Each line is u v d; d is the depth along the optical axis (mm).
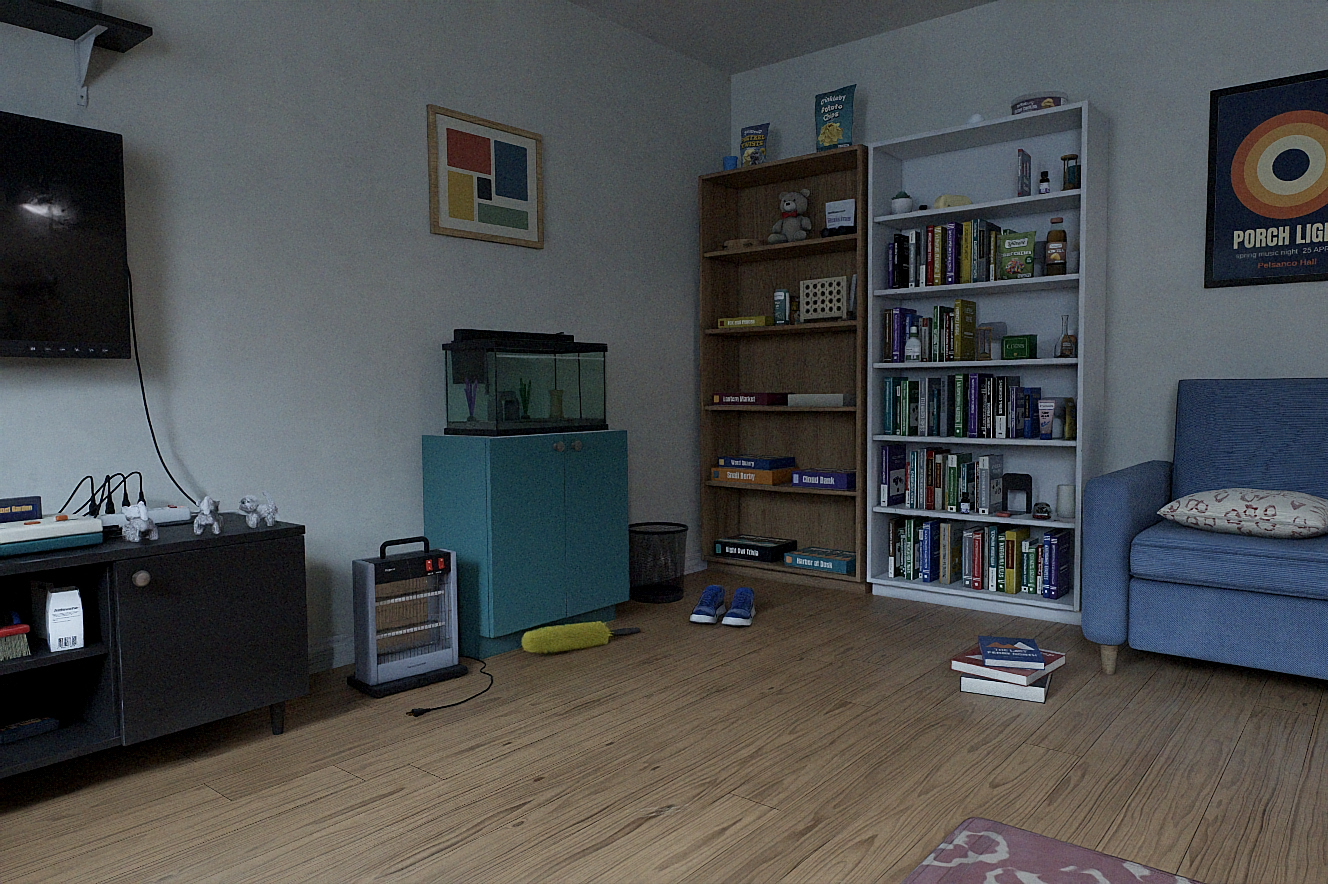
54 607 1844
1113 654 2619
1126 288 3247
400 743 2163
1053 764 2009
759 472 3939
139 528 1968
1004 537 3339
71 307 2114
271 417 2597
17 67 2102
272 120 2575
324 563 2738
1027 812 1784
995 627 3153
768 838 1690
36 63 2131
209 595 2028
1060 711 2335
